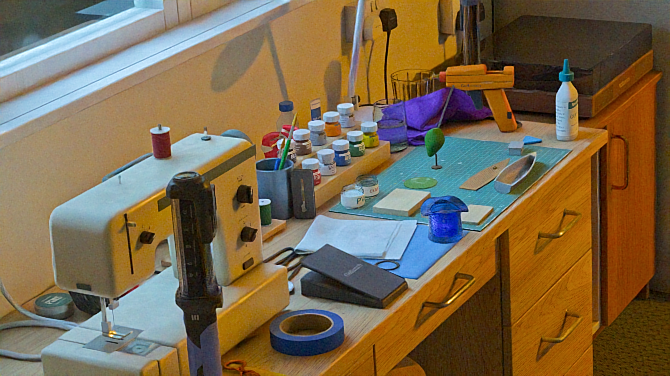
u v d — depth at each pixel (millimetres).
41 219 2756
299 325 2496
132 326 2369
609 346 4048
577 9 4180
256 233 2494
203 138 2483
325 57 3540
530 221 3065
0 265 2677
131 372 2241
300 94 3465
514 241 3007
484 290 3043
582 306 3372
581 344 3394
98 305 2566
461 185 3039
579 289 3344
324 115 3142
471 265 2897
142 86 2964
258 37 3291
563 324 3286
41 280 2775
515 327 3061
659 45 4104
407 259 2731
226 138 2488
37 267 2761
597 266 3932
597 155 3834
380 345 2616
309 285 2608
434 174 3111
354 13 3578
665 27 4080
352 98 3437
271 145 3154
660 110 4161
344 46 3609
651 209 4176
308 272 2633
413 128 3340
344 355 2414
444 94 3338
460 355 3119
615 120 3855
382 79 3786
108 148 2896
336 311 2556
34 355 2453
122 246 2226
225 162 2428
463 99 3357
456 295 2757
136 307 2432
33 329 2563
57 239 2243
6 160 2659
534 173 3082
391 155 3240
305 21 3447
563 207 3208
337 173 3055
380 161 3189
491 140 3288
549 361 3241
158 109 3016
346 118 3186
